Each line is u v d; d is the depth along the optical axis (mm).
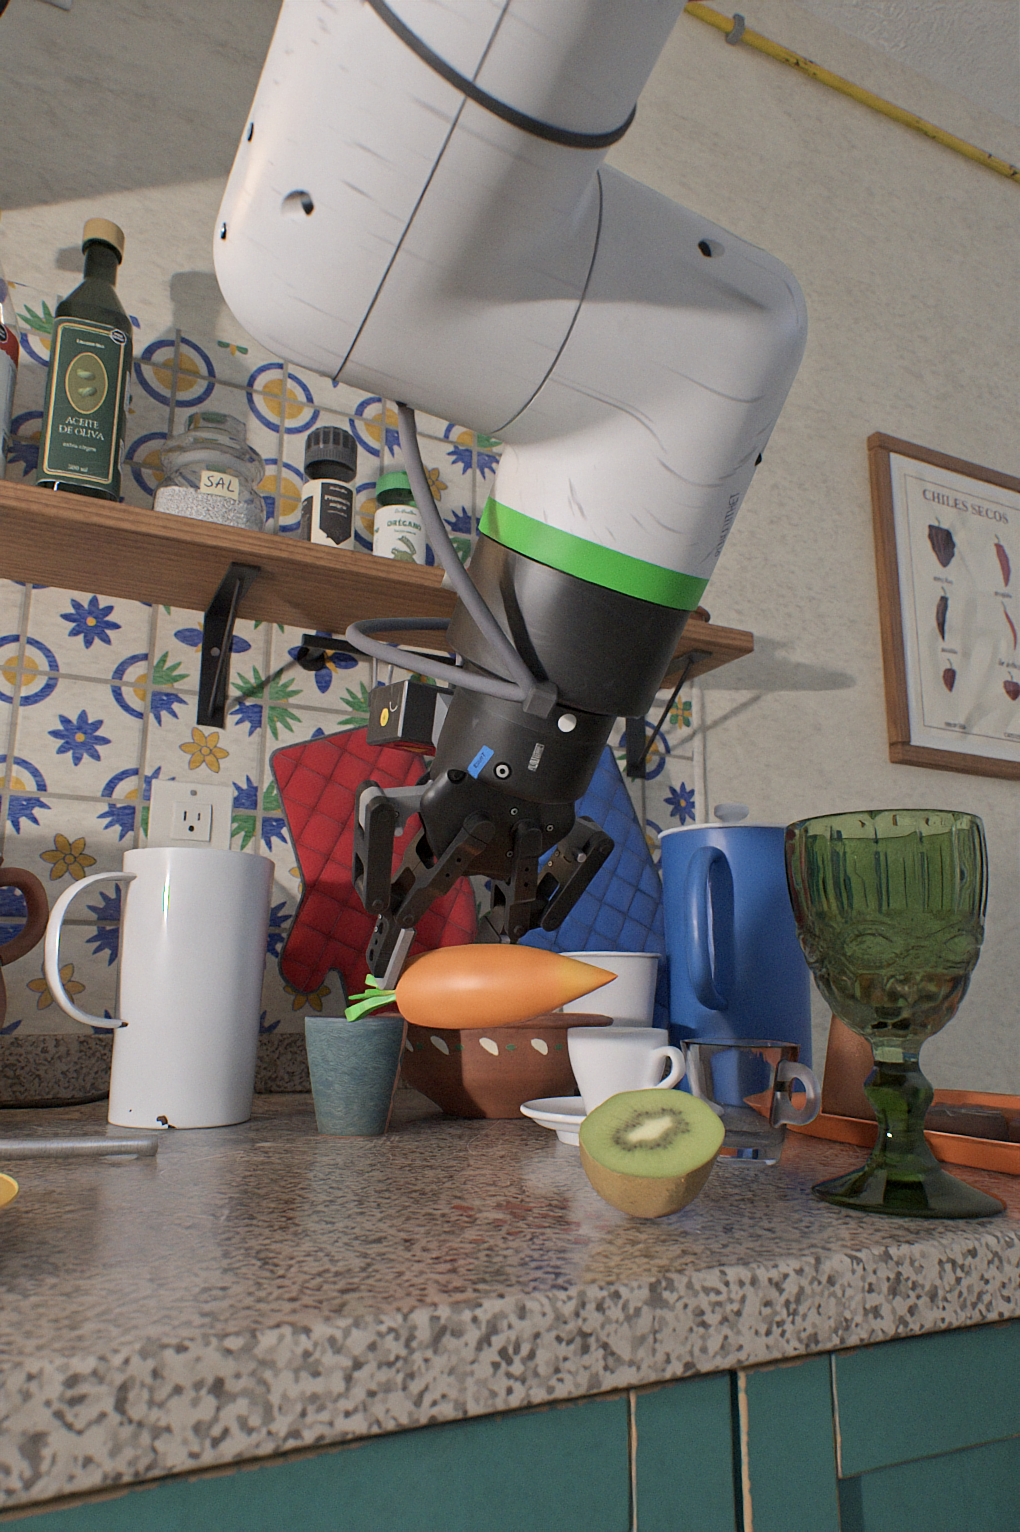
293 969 829
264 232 321
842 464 1341
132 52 996
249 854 683
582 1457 323
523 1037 674
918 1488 384
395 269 313
